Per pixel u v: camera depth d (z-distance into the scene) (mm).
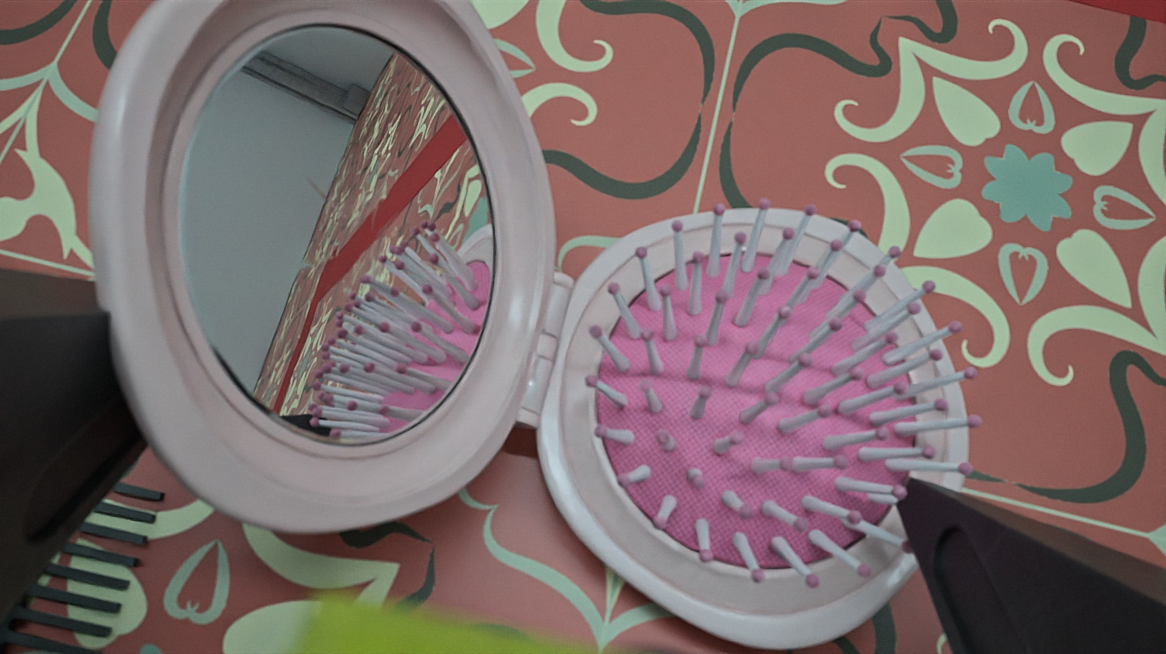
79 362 67
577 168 157
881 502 121
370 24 100
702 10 171
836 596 121
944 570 99
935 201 159
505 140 123
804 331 127
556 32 167
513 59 164
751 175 158
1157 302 155
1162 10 179
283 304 90
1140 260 158
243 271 86
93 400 71
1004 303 153
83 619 125
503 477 136
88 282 85
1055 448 144
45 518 70
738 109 163
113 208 69
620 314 132
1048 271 156
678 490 121
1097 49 174
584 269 150
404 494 101
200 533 130
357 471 100
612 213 154
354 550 131
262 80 87
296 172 91
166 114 77
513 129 122
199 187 81
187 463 75
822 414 106
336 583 129
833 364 125
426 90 110
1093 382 149
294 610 127
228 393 84
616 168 157
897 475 126
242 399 85
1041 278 155
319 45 94
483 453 115
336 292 97
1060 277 155
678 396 123
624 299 133
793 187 158
